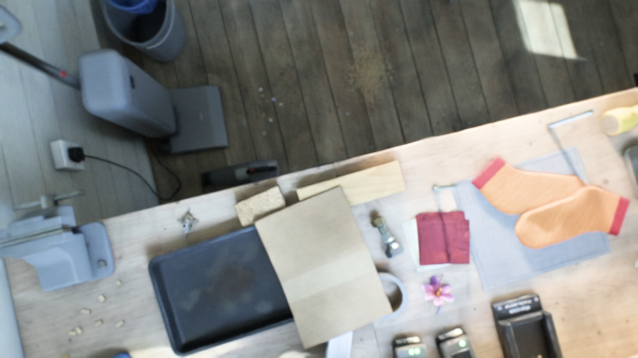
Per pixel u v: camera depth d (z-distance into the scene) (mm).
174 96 1675
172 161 1747
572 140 848
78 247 792
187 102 1679
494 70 1768
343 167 845
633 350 829
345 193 812
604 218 830
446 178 844
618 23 1778
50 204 783
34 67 940
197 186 1743
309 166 1747
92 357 826
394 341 819
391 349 828
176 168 1746
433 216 834
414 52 1771
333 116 1757
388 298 833
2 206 872
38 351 827
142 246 837
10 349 803
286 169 1747
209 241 802
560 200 825
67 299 832
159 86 1413
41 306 831
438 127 1756
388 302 764
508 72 1767
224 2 1779
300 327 776
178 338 815
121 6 1487
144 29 1769
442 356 804
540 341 808
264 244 802
